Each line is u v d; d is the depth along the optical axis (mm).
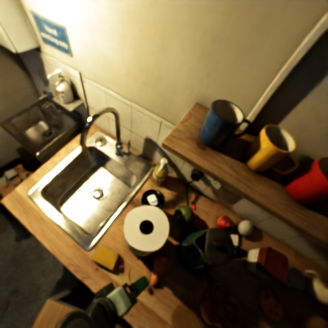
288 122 406
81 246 645
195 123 472
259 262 610
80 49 646
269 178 403
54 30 646
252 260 656
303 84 338
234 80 417
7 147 1219
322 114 353
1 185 1150
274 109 406
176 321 553
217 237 527
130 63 564
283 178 409
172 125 652
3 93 1016
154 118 679
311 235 339
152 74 548
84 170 997
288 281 619
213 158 413
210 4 334
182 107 575
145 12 417
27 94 1150
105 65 634
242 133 415
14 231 1385
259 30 320
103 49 583
